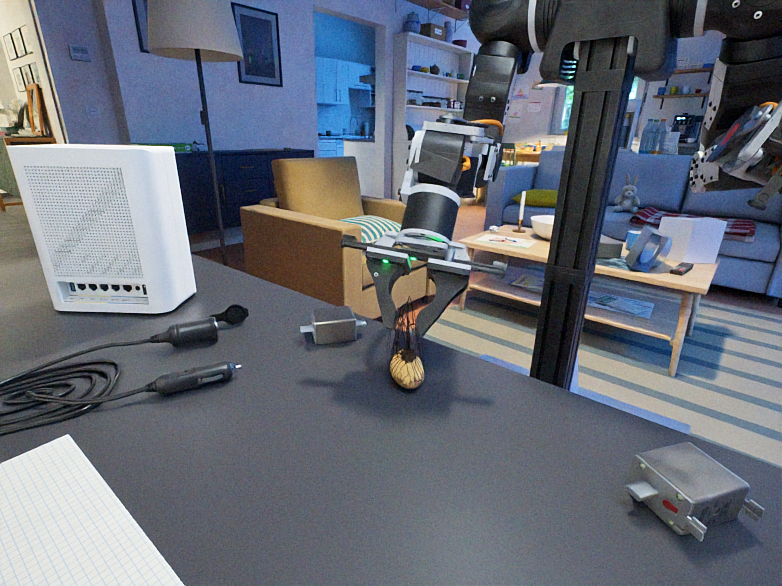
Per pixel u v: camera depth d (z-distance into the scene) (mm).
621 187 3481
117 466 321
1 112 4963
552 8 574
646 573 250
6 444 343
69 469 318
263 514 283
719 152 477
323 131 8041
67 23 2832
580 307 694
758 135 407
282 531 271
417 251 457
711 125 569
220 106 3537
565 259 670
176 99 3269
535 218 2494
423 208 427
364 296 2107
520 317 2446
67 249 548
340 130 8352
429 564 252
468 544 265
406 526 276
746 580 247
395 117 5116
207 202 3304
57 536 266
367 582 242
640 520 283
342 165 2477
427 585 241
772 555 262
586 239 642
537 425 373
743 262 2693
